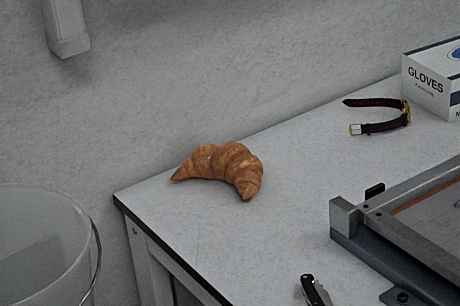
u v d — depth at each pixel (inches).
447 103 50.60
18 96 41.92
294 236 42.85
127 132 46.64
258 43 49.34
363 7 53.01
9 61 40.86
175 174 47.44
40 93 42.55
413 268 38.81
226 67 48.72
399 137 50.16
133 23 43.94
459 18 58.81
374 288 39.01
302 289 39.16
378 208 40.76
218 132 50.47
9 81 41.31
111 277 50.45
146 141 47.66
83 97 44.09
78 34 40.50
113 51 43.95
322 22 51.55
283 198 45.79
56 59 42.26
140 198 46.93
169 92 47.14
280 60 50.89
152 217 45.29
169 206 46.04
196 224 44.42
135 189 47.75
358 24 53.39
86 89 43.99
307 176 47.43
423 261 37.96
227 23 47.43
